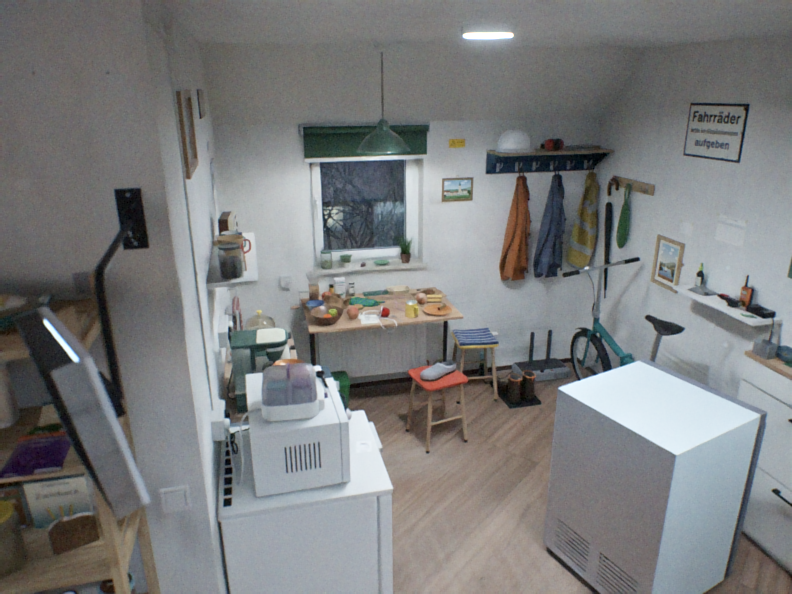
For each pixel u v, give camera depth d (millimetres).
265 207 3979
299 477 2038
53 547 1439
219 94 3522
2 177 1359
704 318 3513
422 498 3338
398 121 4005
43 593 1717
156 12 1567
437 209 4274
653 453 2272
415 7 1825
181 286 1600
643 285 4048
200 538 1791
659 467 2259
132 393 1596
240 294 4128
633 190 4040
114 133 1386
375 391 4516
